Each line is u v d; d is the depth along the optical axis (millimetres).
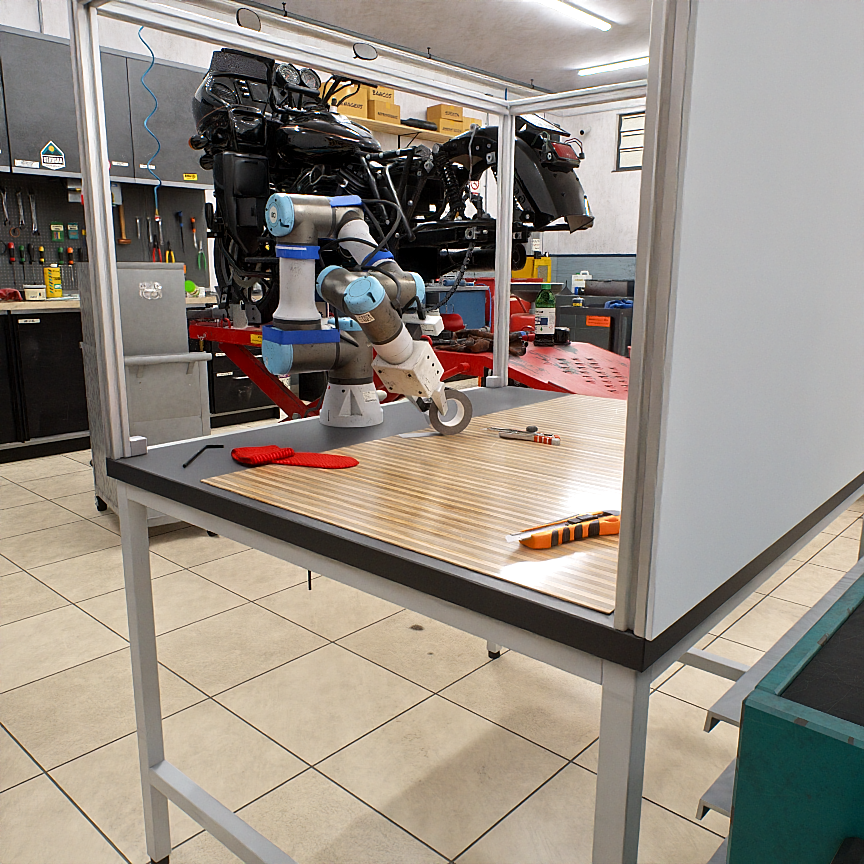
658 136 579
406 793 1614
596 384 2688
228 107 3398
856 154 907
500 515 965
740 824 500
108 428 1232
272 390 3776
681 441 634
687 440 643
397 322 1234
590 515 908
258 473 1154
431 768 1695
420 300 1363
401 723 1862
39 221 4941
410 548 851
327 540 910
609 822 717
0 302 4123
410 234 2965
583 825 1525
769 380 783
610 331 4987
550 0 5578
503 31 6410
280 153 3562
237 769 1688
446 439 1389
